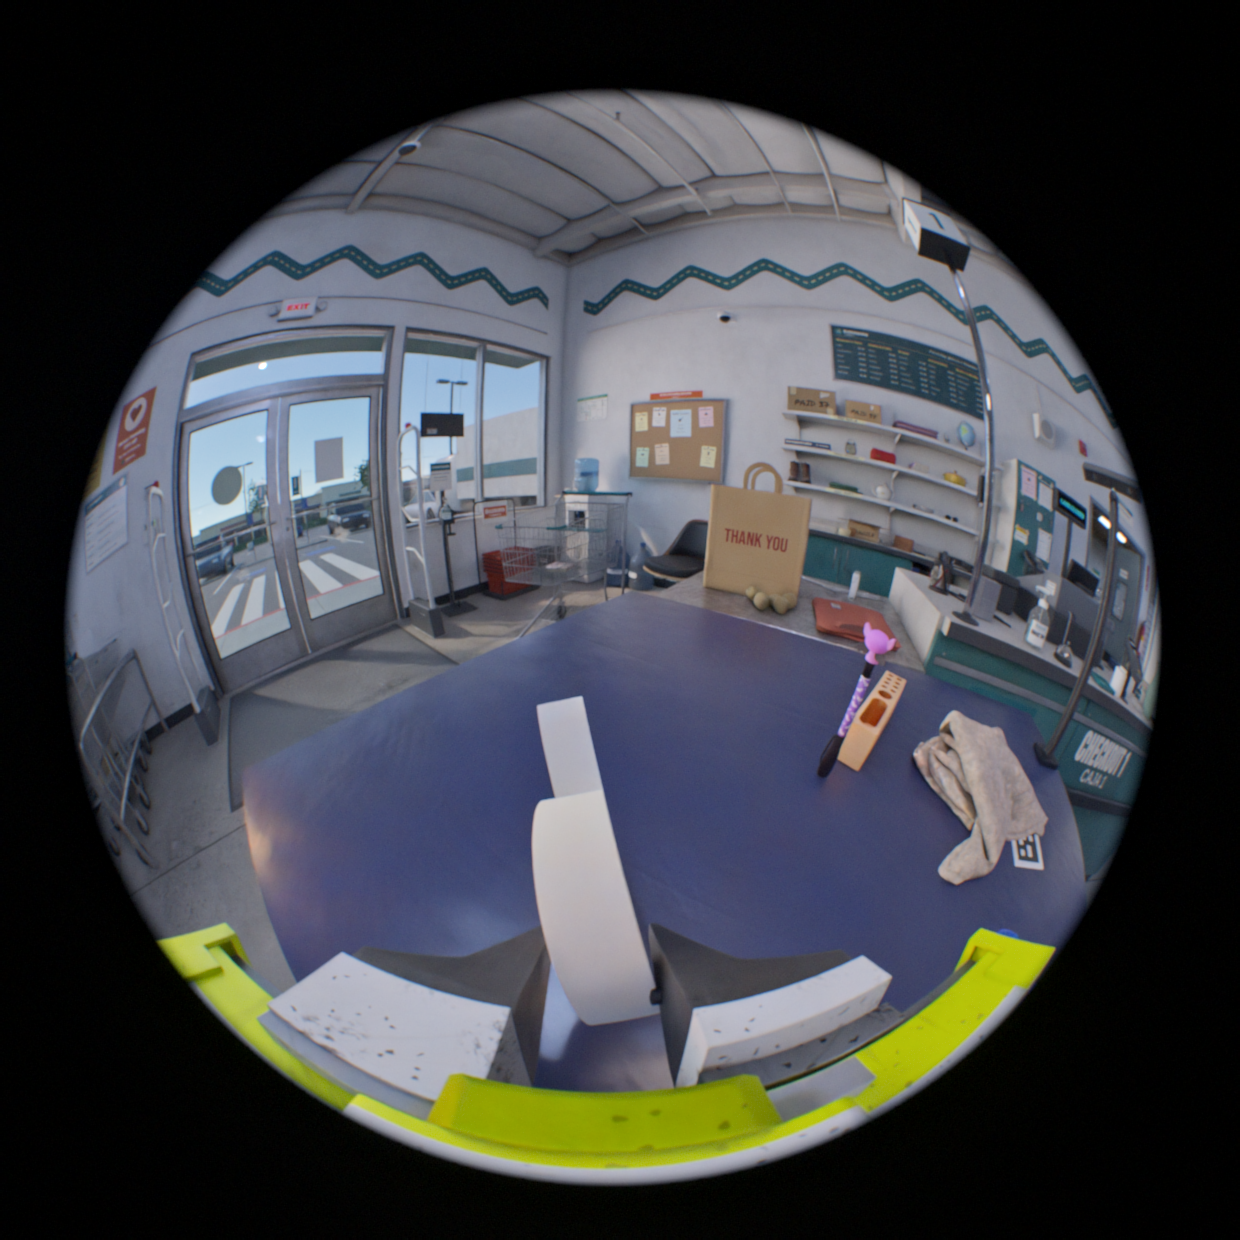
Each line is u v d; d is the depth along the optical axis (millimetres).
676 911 196
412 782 295
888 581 1951
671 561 2411
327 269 749
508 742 366
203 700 986
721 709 430
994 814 156
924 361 1280
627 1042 101
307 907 135
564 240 1909
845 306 1453
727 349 2294
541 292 2541
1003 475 1189
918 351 1266
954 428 1397
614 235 2016
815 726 389
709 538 1013
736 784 313
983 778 188
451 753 341
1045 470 812
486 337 2380
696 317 2273
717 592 1040
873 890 175
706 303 2143
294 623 1915
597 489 3691
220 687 1357
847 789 287
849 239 905
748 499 905
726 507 949
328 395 1532
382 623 2639
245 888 449
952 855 167
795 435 2330
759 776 321
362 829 229
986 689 488
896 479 1945
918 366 1347
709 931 178
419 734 363
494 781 312
